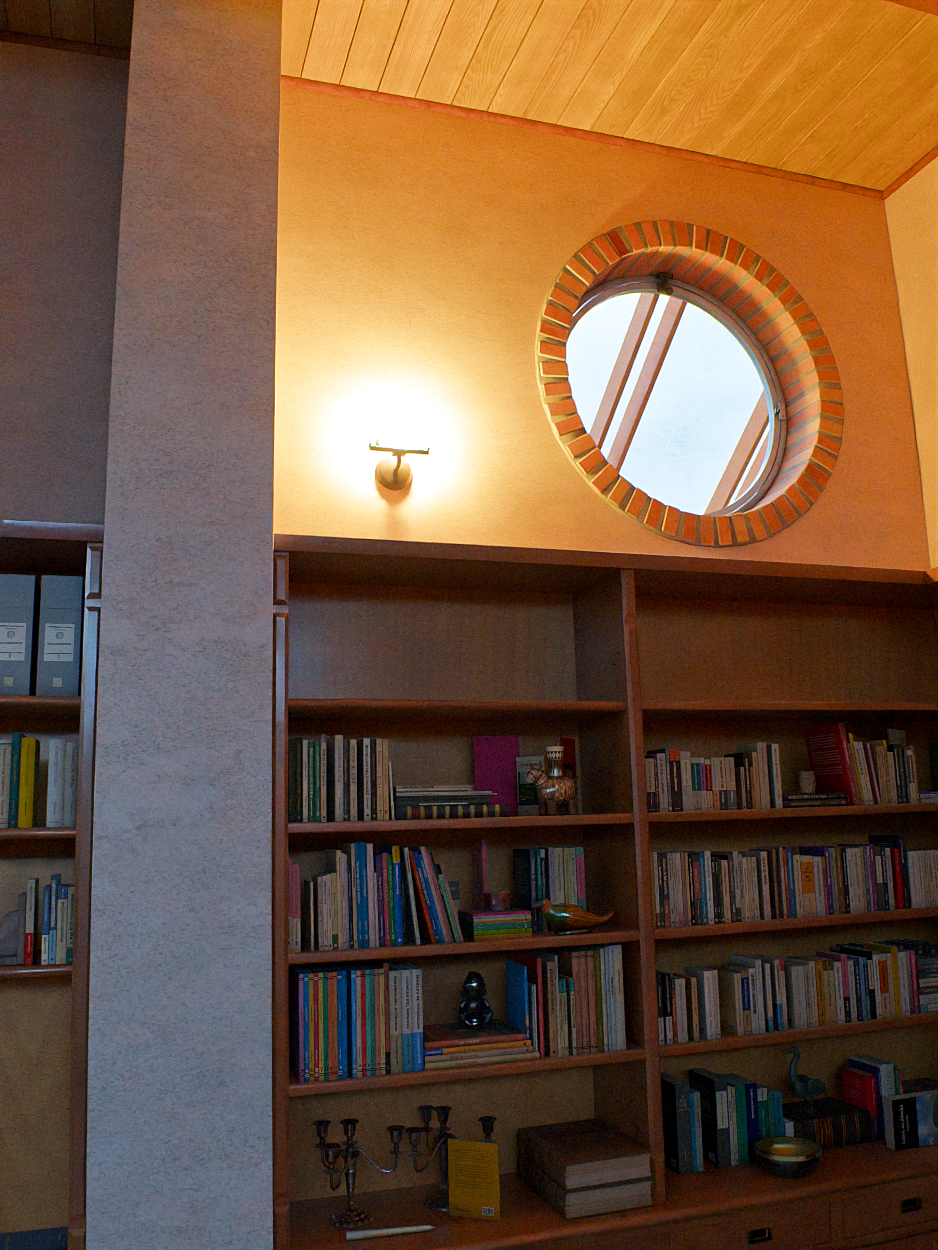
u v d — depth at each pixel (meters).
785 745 3.635
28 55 3.272
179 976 2.490
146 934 2.486
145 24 2.927
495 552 2.997
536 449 3.562
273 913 2.638
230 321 2.838
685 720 3.485
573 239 3.770
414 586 3.314
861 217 4.228
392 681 3.248
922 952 3.494
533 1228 2.643
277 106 3.005
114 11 3.190
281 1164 2.526
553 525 3.527
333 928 2.705
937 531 3.962
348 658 3.219
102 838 2.496
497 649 3.374
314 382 3.362
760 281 3.975
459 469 3.460
